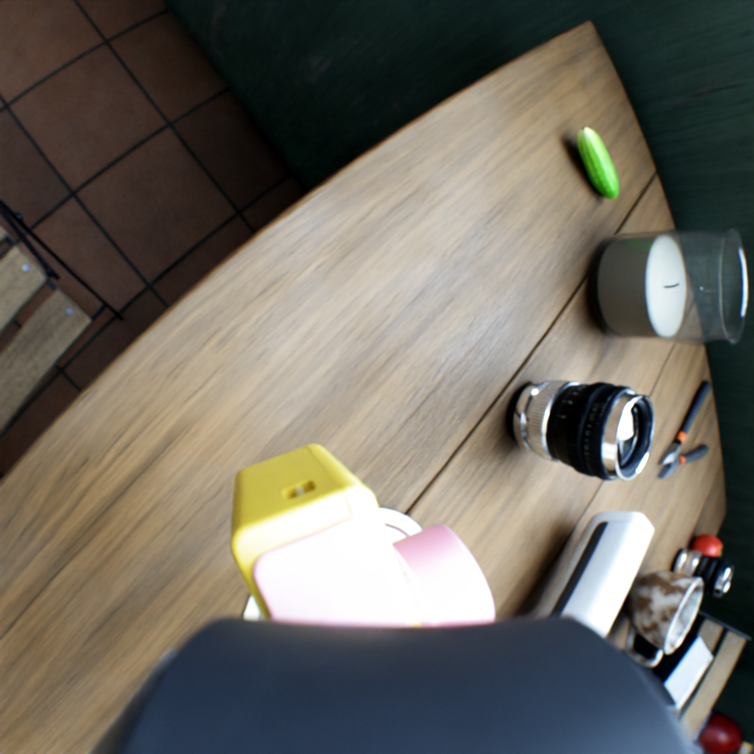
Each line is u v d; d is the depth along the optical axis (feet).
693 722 2.151
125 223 2.407
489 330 0.780
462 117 0.701
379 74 1.785
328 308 0.607
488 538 0.844
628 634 1.257
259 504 0.239
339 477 0.249
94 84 2.138
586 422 0.667
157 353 0.488
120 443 0.471
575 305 0.922
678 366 1.299
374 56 1.715
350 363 0.634
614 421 0.633
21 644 0.399
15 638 0.395
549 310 0.872
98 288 2.366
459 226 0.720
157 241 2.534
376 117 2.024
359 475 0.662
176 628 0.520
